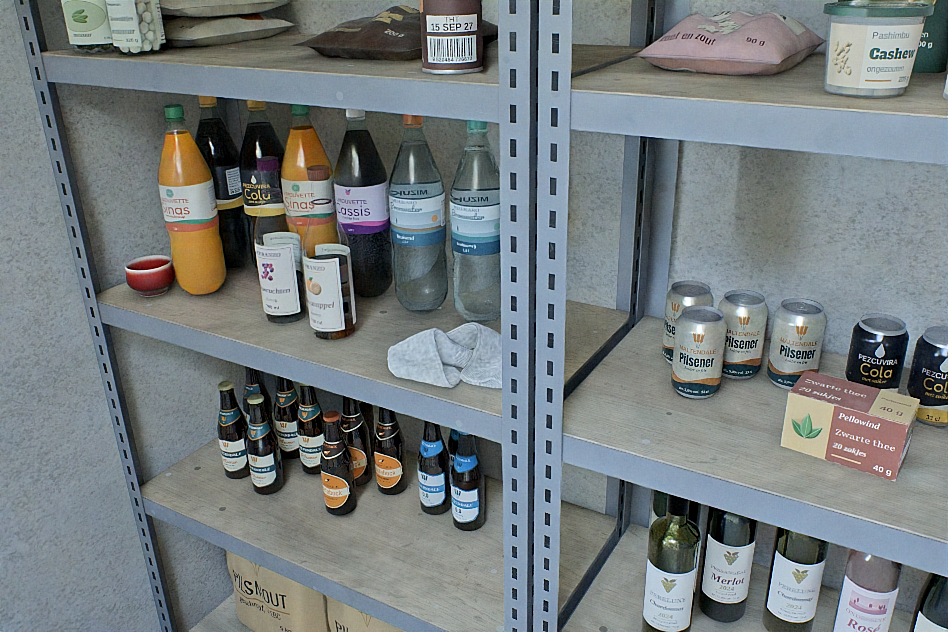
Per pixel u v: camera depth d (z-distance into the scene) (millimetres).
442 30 965
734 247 1258
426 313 1384
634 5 1188
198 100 1638
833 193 1157
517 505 1118
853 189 1141
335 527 1537
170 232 1421
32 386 1444
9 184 1340
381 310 1400
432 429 1733
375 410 1801
